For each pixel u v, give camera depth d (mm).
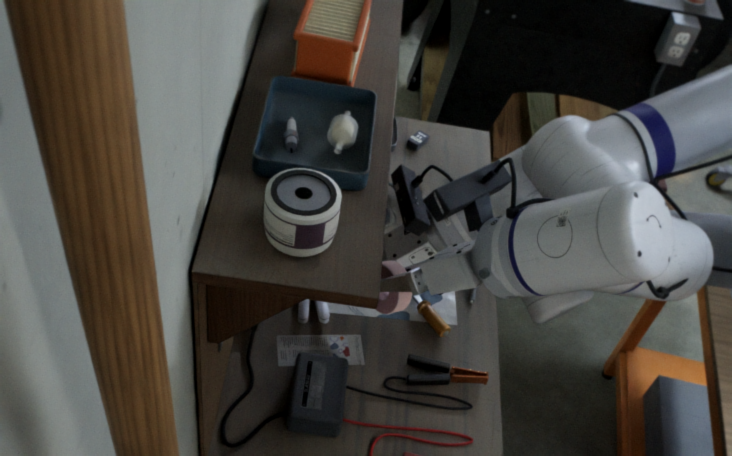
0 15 291
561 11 2020
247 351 1244
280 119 948
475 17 2053
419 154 1608
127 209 272
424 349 1307
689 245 878
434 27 2885
